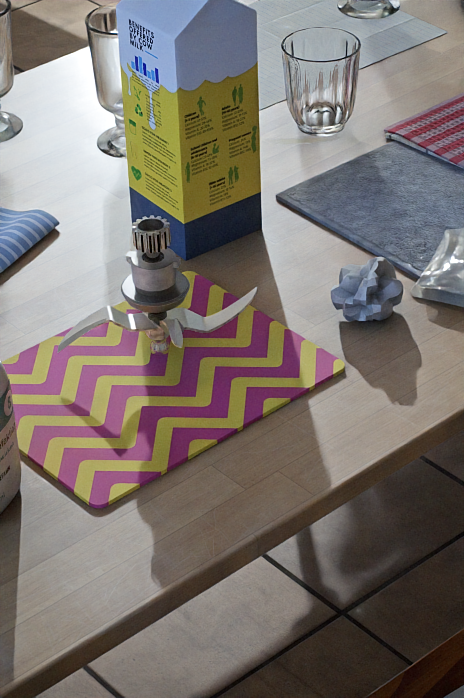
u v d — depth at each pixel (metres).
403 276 1.596
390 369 1.481
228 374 1.476
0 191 1.742
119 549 1.309
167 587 1.274
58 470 1.380
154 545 1.311
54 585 1.279
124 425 1.424
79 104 1.887
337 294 1.528
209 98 1.555
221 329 1.530
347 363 1.490
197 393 1.456
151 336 1.483
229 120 1.581
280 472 1.376
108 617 1.251
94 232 1.674
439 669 1.585
